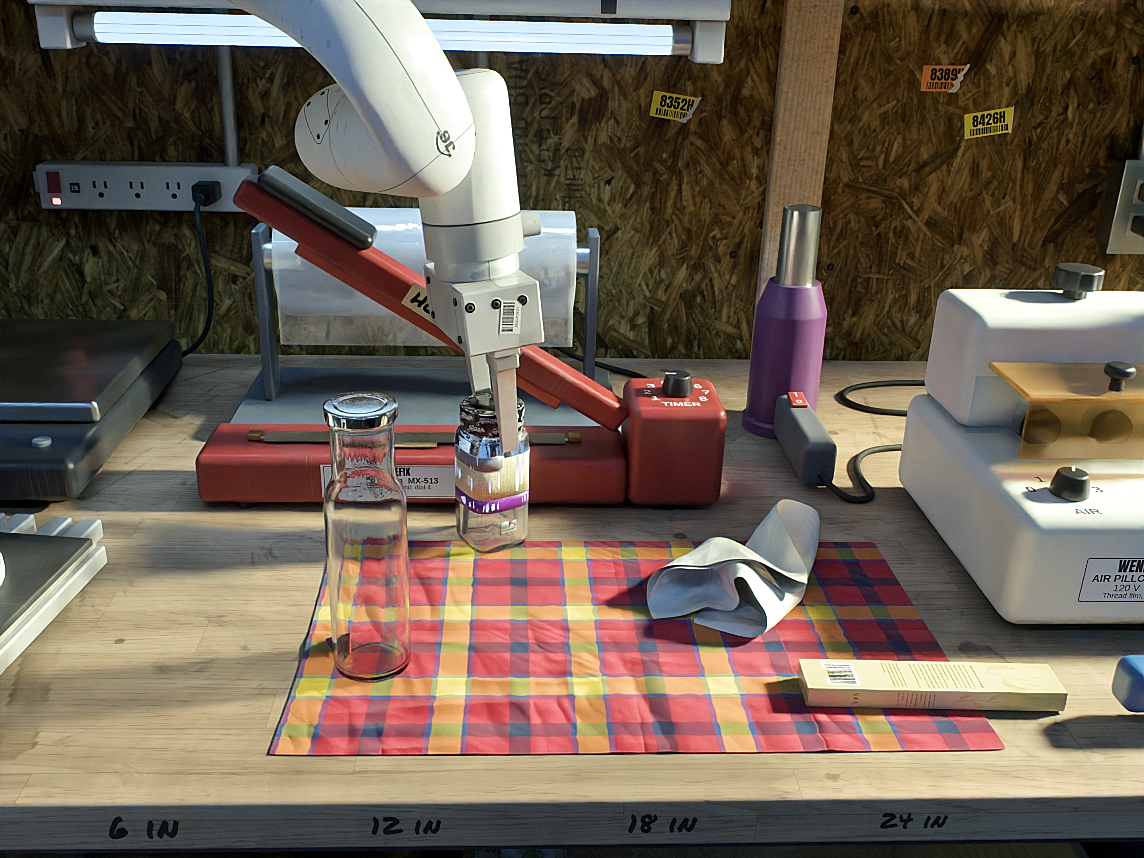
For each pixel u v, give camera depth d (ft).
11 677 2.465
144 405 3.747
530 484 3.234
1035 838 2.235
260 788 2.158
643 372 4.416
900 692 2.417
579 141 4.359
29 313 4.536
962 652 2.651
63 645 2.584
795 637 2.685
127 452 3.588
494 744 2.292
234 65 4.196
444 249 2.688
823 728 2.363
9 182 4.329
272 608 2.754
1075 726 2.400
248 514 3.213
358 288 3.100
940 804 2.189
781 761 2.271
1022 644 2.689
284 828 2.145
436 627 2.687
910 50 4.275
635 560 3.014
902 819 2.198
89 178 4.221
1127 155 4.468
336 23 2.151
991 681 2.452
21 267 4.461
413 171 2.316
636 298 4.617
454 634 2.660
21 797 2.117
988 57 4.297
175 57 4.176
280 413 3.771
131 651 2.569
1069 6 4.236
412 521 3.199
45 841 2.134
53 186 4.214
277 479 3.195
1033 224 4.564
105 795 2.128
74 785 2.151
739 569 2.703
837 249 4.571
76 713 2.355
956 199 4.510
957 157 4.444
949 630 2.739
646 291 4.608
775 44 4.247
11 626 2.495
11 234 4.408
